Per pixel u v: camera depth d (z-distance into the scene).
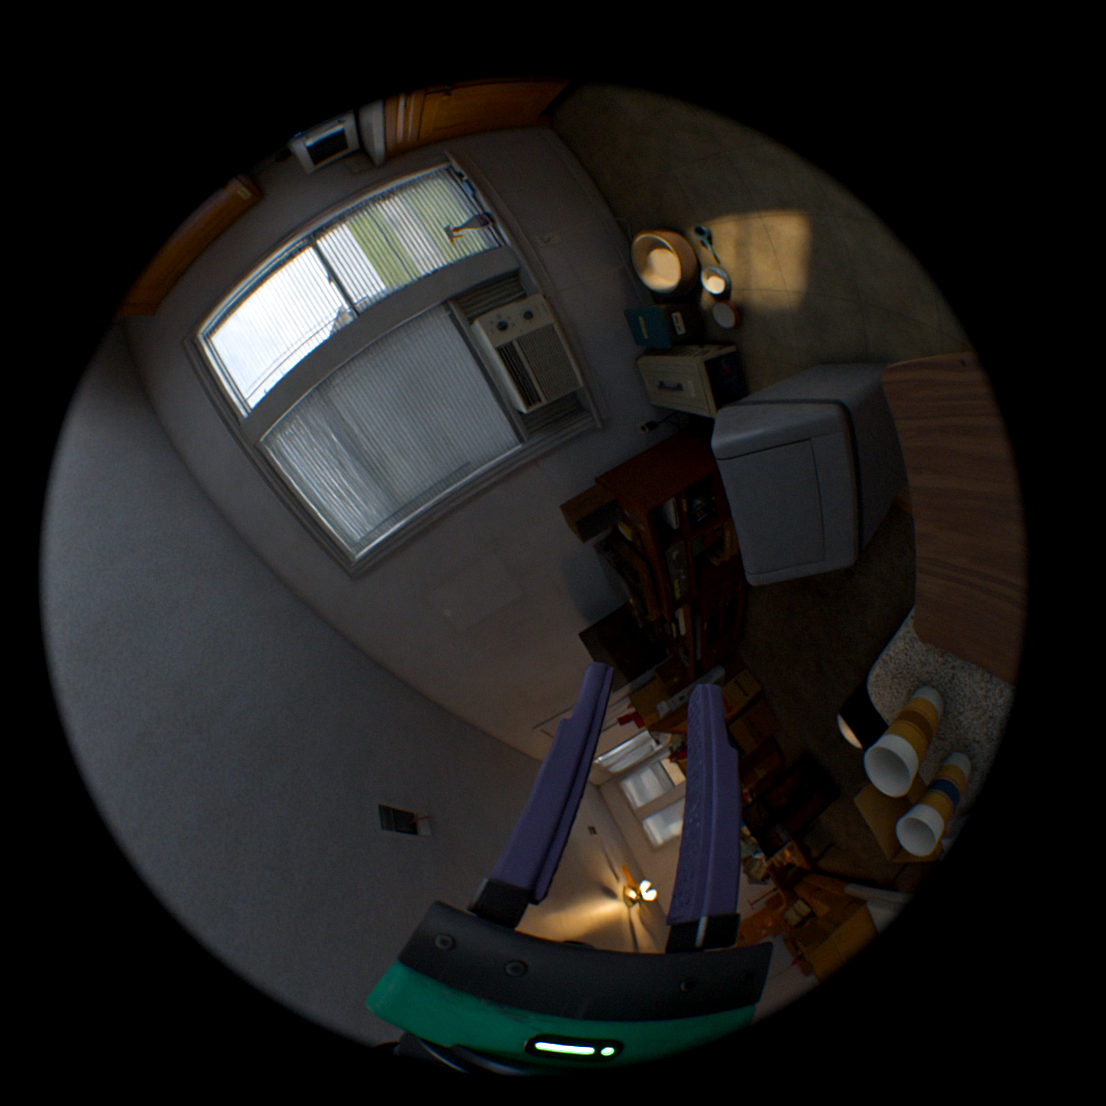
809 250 0.283
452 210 0.668
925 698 0.126
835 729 1.347
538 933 1.112
